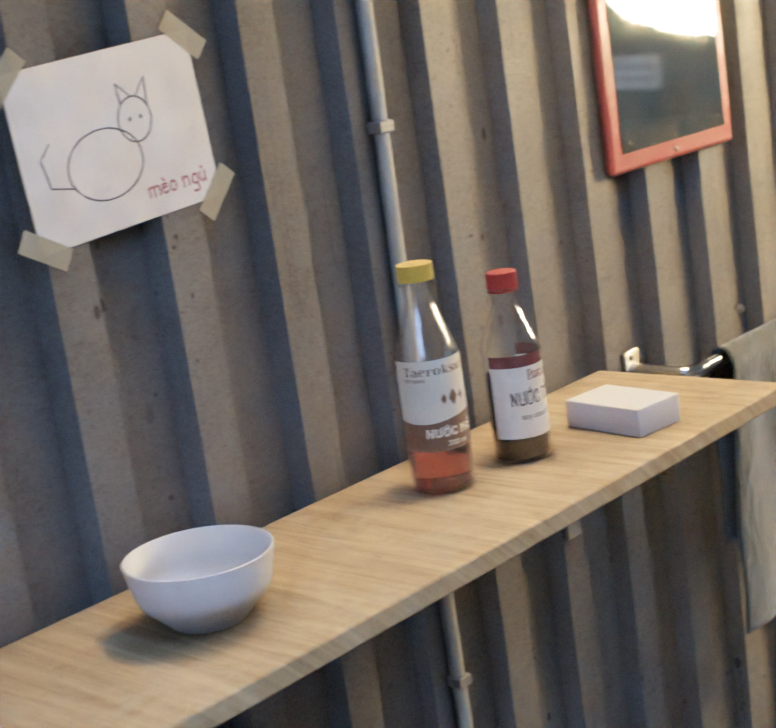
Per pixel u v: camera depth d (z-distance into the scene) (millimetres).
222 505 1428
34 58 1253
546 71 1787
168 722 1075
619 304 1881
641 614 1953
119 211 1322
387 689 1641
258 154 1439
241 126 1438
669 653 2049
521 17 1712
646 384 1756
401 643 1654
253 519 1457
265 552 1214
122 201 1324
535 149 1743
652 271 1938
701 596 2058
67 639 1250
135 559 1259
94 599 1349
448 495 1472
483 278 1688
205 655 1180
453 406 1459
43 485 1308
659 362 1966
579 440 1584
